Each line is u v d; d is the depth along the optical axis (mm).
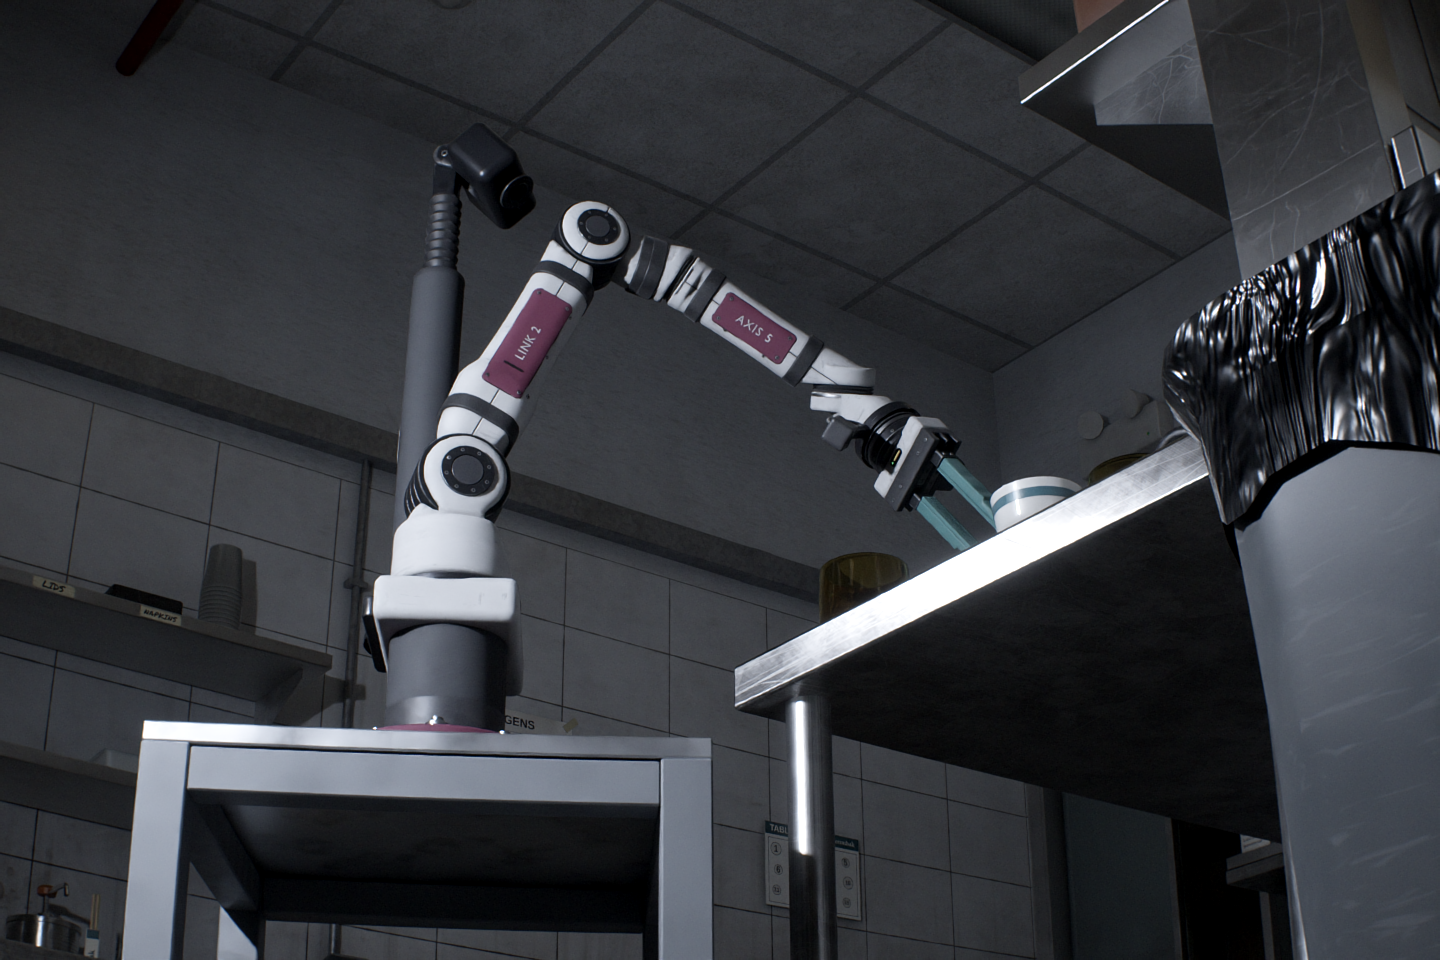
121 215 4057
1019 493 1396
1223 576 1335
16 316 3750
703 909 1297
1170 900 4665
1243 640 1444
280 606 3957
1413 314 517
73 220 3974
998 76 4472
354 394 4276
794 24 4309
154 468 3887
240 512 3980
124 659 3624
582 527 4508
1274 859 3693
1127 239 5085
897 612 1425
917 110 4595
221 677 3703
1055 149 4729
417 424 1756
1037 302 5374
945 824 4909
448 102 4555
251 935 1610
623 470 4687
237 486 3998
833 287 5310
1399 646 503
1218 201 1582
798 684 1514
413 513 1600
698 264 1802
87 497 3764
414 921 1639
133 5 4183
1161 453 1240
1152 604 1379
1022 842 5061
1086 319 5441
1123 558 1306
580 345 4753
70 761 3245
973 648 1450
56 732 3535
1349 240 532
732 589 4760
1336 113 1114
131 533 3799
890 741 1638
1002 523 1405
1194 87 1376
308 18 4257
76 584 3679
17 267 3846
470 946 3928
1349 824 503
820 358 1806
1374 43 1130
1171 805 1822
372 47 4360
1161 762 1703
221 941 1605
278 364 4177
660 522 4629
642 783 1338
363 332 4355
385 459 4202
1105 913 4836
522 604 4349
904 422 1744
